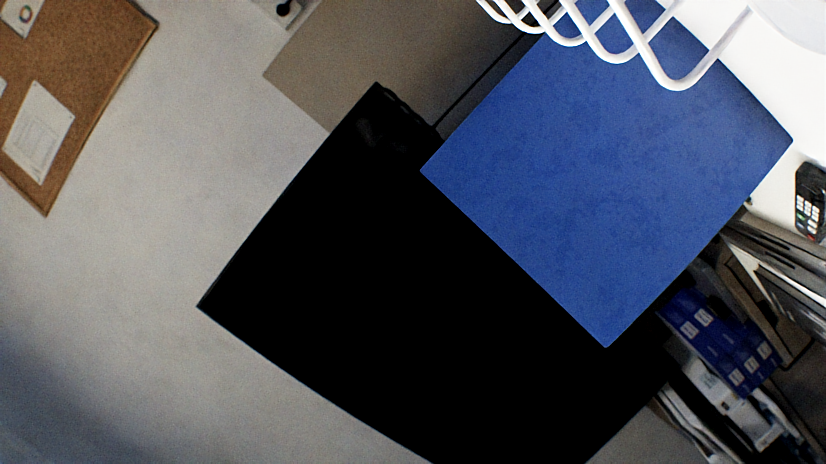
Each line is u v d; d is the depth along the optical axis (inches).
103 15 47.79
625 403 50.68
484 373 46.93
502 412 48.45
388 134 40.16
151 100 51.91
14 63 47.89
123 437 66.15
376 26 50.85
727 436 55.43
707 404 48.98
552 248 19.51
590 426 50.75
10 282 56.87
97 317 59.57
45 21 46.96
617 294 19.14
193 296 59.73
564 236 19.39
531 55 19.12
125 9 47.93
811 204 18.43
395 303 43.84
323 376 44.70
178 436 66.56
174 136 53.47
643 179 18.66
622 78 18.52
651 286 18.86
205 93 52.37
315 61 51.89
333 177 40.40
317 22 50.40
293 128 54.56
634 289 19.00
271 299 42.19
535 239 19.61
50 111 50.26
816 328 23.90
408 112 39.96
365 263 42.56
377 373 45.35
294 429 67.28
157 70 50.95
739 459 50.65
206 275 59.00
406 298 43.86
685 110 18.13
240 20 50.31
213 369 63.24
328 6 49.85
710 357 42.73
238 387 64.40
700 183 18.22
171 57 50.70
